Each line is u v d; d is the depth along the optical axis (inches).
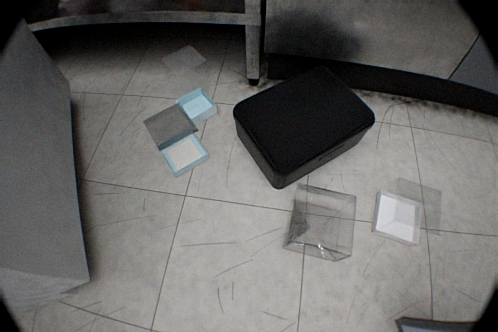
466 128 25.90
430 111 27.00
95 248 21.26
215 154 25.16
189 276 20.14
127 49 33.17
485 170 23.48
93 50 33.62
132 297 19.45
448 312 17.90
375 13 18.26
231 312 18.88
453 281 18.98
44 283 14.08
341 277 19.74
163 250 21.11
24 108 16.64
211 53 31.92
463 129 25.84
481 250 19.90
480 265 19.31
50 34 36.88
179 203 22.96
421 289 18.93
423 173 23.57
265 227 21.75
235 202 22.85
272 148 20.47
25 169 14.85
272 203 22.70
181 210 22.65
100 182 24.14
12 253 11.19
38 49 21.10
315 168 23.70
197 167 24.56
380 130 25.92
